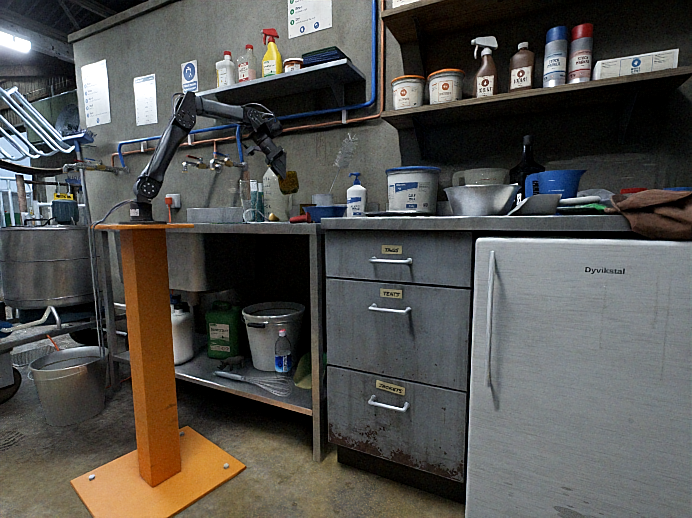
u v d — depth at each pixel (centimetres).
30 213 1323.5
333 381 120.3
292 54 180.7
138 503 111.3
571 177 104.6
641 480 80.0
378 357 111.8
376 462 124.2
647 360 77.2
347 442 120.4
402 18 135.6
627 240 77.1
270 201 196.9
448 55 148.0
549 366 85.8
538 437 88.7
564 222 83.4
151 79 228.0
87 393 159.2
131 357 117.9
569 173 104.3
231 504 112.3
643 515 80.6
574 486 86.3
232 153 205.3
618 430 81.0
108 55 244.8
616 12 122.6
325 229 124.0
